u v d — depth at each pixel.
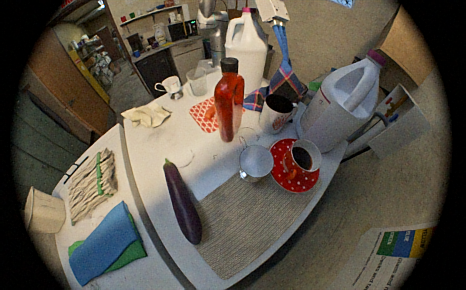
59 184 0.211
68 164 0.544
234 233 0.216
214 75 0.522
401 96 0.175
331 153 0.315
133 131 0.356
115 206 0.219
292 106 0.279
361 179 0.281
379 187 0.178
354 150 0.408
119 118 1.741
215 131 0.352
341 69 0.164
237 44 0.288
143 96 2.030
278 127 0.318
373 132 0.294
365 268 0.065
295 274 0.189
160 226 0.219
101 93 1.705
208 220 0.229
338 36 0.674
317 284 0.116
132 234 0.186
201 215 0.234
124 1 0.538
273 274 0.242
